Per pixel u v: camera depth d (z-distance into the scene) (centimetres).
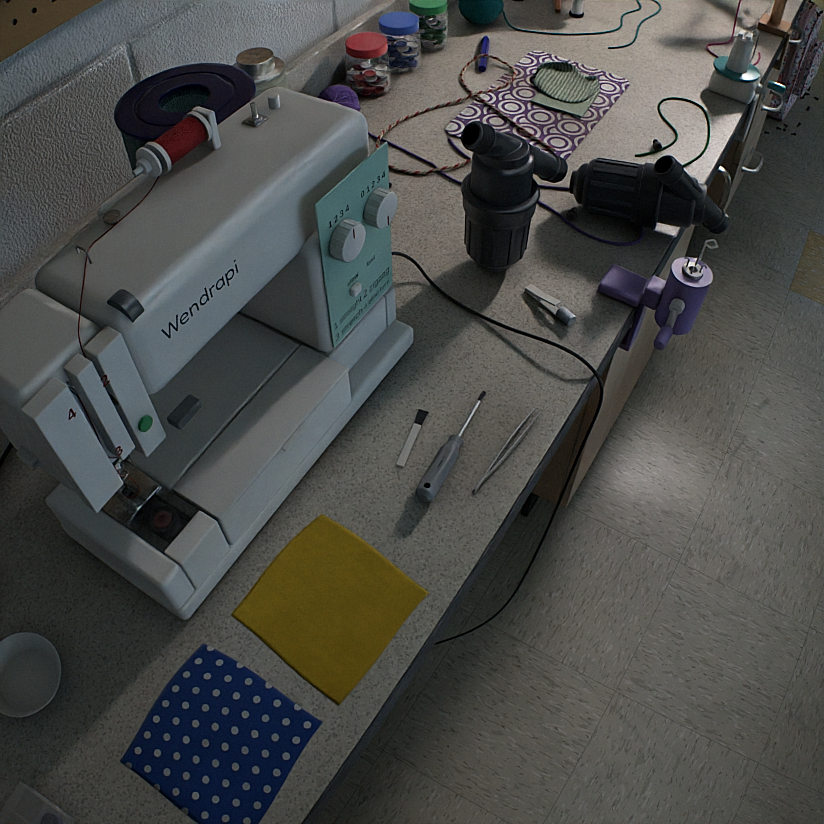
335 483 74.6
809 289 194.0
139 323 49.7
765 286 194.2
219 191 56.1
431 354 83.9
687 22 133.4
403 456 76.0
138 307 49.3
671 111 113.3
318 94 113.9
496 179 78.1
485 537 71.2
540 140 106.1
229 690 62.6
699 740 127.7
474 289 89.6
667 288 83.7
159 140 54.5
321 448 74.8
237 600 67.5
